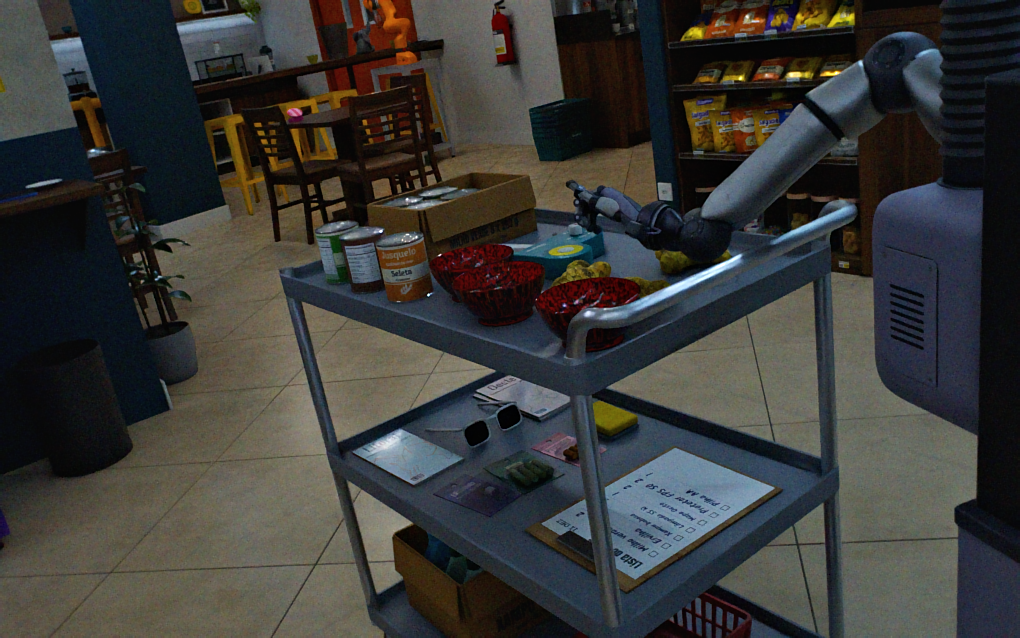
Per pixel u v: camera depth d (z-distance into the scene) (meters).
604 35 7.110
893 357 0.810
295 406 3.299
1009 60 0.706
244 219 7.062
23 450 3.164
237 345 4.086
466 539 1.334
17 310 3.073
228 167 9.879
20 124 2.980
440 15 8.766
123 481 2.929
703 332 1.095
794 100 3.817
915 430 2.446
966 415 0.750
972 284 0.703
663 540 1.281
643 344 1.031
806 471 1.402
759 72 3.746
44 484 3.003
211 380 3.702
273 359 3.827
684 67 4.113
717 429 1.548
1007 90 0.584
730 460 1.469
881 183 3.441
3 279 3.030
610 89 7.273
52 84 3.018
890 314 0.799
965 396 0.740
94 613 2.240
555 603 1.184
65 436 2.966
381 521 2.439
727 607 1.507
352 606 2.100
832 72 3.474
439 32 8.868
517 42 8.006
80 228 3.067
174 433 3.239
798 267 1.196
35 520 2.767
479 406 1.824
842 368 2.879
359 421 3.083
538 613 1.699
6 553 2.600
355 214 6.228
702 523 1.305
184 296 3.650
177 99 6.709
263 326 4.298
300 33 10.065
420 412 1.821
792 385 2.821
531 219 1.653
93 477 2.994
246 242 6.215
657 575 1.216
